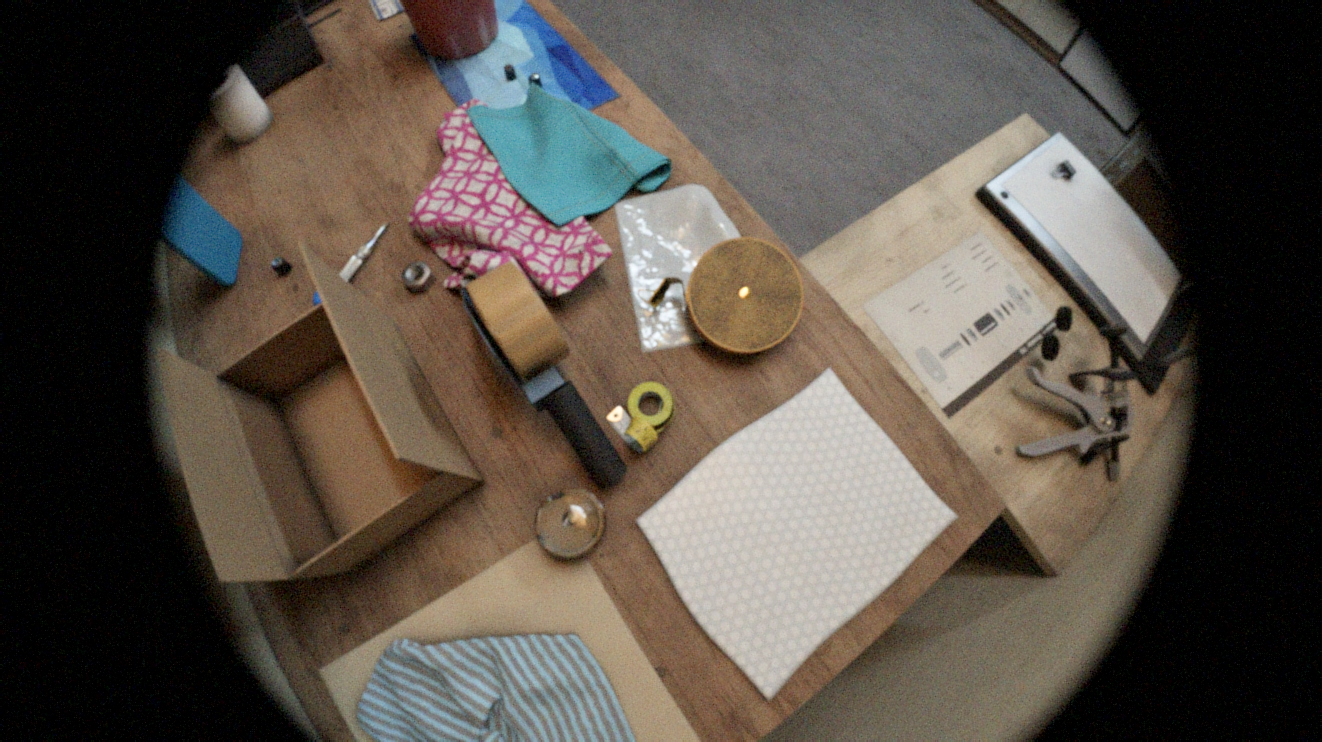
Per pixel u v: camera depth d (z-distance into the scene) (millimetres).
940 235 748
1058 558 573
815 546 428
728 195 569
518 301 365
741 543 426
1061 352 684
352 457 436
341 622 386
